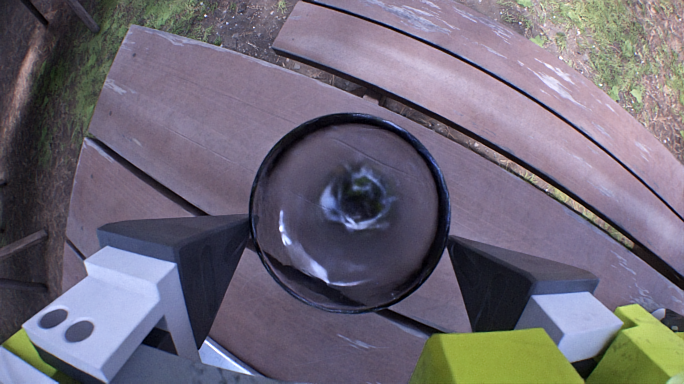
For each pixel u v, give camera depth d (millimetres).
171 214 214
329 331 203
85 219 231
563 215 179
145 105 214
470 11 474
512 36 466
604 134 449
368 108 192
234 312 211
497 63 474
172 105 210
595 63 810
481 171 185
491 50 474
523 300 55
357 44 504
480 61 478
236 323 212
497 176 184
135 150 217
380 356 199
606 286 175
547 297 52
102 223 227
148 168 216
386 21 495
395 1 490
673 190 423
